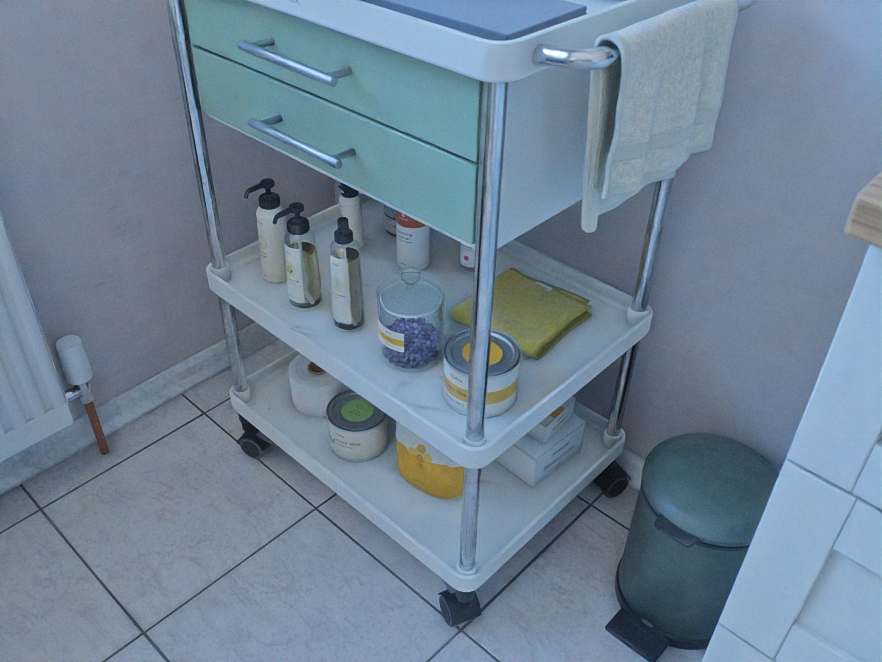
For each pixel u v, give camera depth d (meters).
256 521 1.344
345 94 0.846
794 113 0.955
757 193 1.035
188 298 1.526
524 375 1.082
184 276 1.497
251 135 1.031
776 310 1.091
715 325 1.173
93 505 1.361
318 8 0.778
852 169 0.937
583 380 1.071
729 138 1.028
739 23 0.953
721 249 1.109
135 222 1.369
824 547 0.627
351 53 0.810
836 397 0.562
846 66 0.890
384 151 0.843
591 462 1.299
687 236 1.139
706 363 1.215
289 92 0.913
